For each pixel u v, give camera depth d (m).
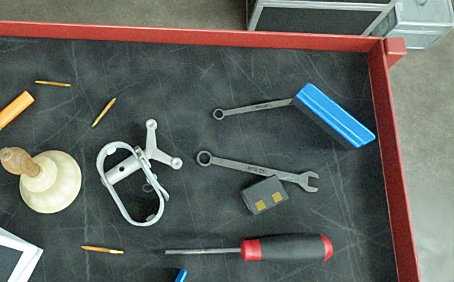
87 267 0.481
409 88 1.420
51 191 0.479
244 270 0.474
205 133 0.539
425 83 1.424
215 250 0.466
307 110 0.527
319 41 0.556
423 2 1.339
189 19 1.561
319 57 0.575
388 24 1.386
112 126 0.547
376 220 0.489
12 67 0.587
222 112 0.546
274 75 0.567
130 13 1.581
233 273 0.473
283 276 0.470
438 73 1.437
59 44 0.599
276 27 1.460
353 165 0.515
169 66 0.578
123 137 0.541
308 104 0.514
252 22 1.436
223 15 1.562
